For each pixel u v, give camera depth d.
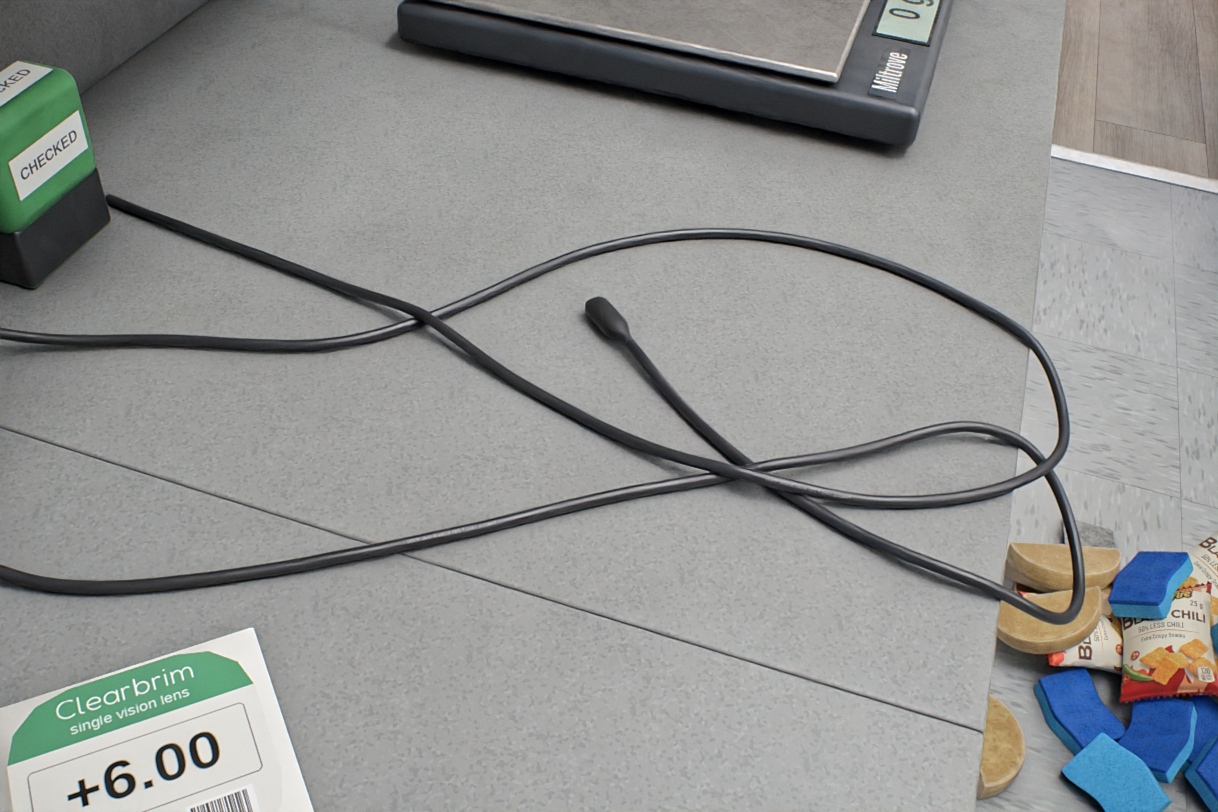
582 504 0.427
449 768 0.353
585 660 0.383
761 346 0.501
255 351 0.483
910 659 0.390
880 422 0.471
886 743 0.367
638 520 0.428
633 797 0.349
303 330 0.494
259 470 0.436
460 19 0.646
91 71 0.624
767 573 0.413
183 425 0.450
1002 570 0.420
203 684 0.362
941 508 0.440
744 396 0.478
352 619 0.390
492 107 0.633
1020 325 0.513
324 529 0.418
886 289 0.535
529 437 0.455
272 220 0.549
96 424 0.448
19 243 0.487
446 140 0.606
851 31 0.638
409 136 0.608
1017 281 0.545
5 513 0.414
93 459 0.435
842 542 0.425
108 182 0.565
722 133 0.626
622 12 0.639
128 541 0.408
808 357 0.498
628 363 0.489
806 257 0.549
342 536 0.416
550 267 0.528
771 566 0.416
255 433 0.449
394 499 0.429
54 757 0.341
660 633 0.393
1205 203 2.279
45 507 0.417
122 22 0.638
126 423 0.449
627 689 0.376
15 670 0.369
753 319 0.514
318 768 0.351
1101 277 2.082
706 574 0.412
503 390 0.474
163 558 0.404
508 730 0.363
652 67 0.625
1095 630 1.445
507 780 0.351
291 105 0.624
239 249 0.524
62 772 0.338
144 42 0.660
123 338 0.477
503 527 0.419
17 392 0.458
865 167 0.609
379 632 0.387
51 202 0.496
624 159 0.602
